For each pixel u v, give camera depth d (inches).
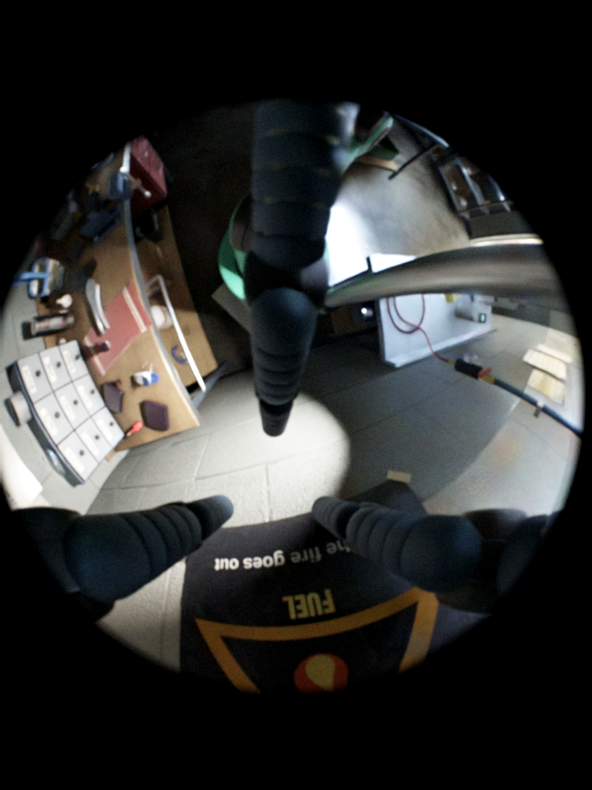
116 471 18.87
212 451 18.59
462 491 5.99
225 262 13.97
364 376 24.67
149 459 20.24
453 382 15.36
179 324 37.77
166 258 28.69
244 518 10.14
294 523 8.99
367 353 33.43
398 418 14.42
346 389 22.82
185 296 34.90
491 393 10.54
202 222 30.57
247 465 15.18
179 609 3.53
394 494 8.40
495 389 10.55
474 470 6.46
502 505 3.24
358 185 27.47
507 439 5.95
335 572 5.56
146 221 19.94
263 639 2.49
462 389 13.57
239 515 10.43
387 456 11.33
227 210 30.12
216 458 17.23
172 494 13.27
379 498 8.63
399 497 8.06
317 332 52.50
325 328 52.25
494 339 20.28
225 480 14.02
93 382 15.26
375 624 2.26
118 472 18.50
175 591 4.69
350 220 35.51
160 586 4.73
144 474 17.02
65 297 7.42
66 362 9.89
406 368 22.51
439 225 32.82
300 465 13.55
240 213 5.96
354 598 3.94
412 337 24.48
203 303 42.98
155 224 20.27
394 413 15.25
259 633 2.83
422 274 4.67
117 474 18.01
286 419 2.94
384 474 10.11
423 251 40.57
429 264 4.07
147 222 20.54
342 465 12.21
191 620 2.99
